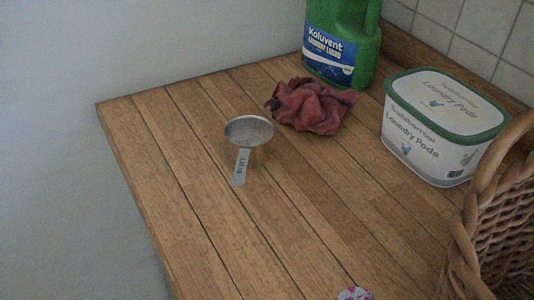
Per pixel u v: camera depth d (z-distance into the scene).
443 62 0.864
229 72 0.943
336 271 0.583
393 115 0.718
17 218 0.928
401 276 0.579
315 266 0.588
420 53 0.910
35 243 0.989
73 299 1.158
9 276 1.010
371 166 0.734
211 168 0.723
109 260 1.136
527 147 0.760
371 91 0.899
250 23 0.918
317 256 0.599
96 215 1.026
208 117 0.825
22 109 0.796
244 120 0.751
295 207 0.667
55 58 0.771
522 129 0.389
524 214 0.490
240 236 0.622
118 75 0.846
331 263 0.592
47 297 1.108
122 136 0.779
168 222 0.638
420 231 0.634
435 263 0.595
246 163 0.660
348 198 0.679
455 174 0.675
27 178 0.883
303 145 0.770
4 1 0.683
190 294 0.554
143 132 0.789
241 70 0.950
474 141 0.616
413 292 0.562
